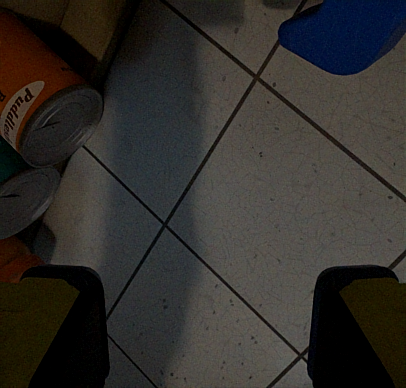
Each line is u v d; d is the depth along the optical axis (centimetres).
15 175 40.7
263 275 43.3
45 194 46.1
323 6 21.6
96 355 8.9
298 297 42.1
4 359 7.1
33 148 38.1
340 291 8.8
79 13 44.1
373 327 7.8
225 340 47.2
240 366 47.1
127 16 43.0
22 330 7.6
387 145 35.3
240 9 38.2
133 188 48.1
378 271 9.0
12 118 36.2
